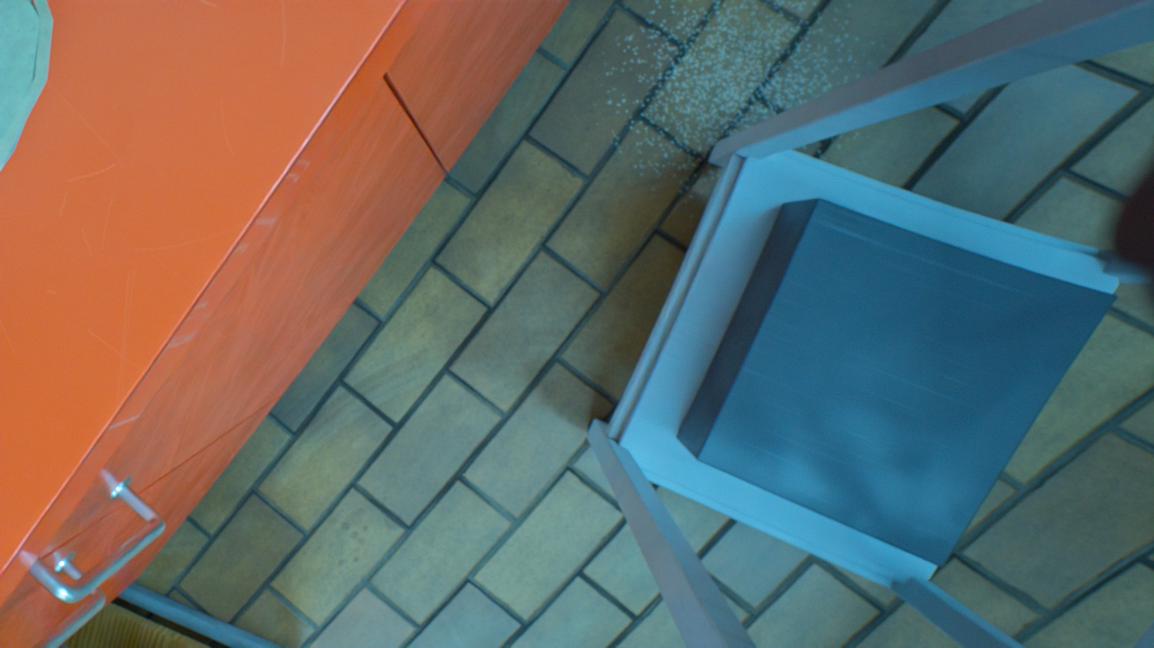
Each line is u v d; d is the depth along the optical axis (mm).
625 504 710
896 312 691
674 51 967
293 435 1173
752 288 799
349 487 1145
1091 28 337
